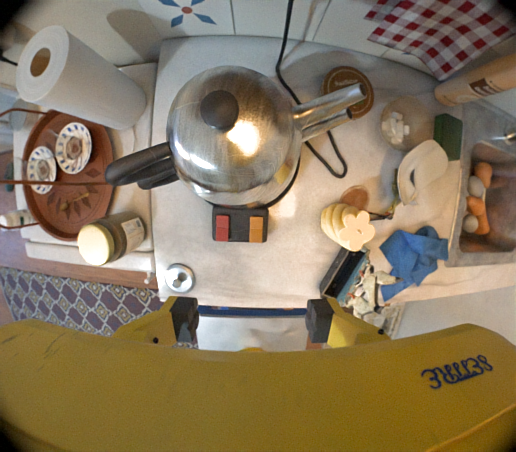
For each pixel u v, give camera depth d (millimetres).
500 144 393
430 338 59
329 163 397
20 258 1296
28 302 1393
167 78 343
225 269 435
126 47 329
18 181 216
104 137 393
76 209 425
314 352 59
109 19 234
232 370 51
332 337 94
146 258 469
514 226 487
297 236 427
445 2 122
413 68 352
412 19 164
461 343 53
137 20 255
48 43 154
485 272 485
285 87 356
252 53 341
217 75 131
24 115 326
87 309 1423
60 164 377
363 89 148
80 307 1417
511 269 495
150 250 485
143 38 311
